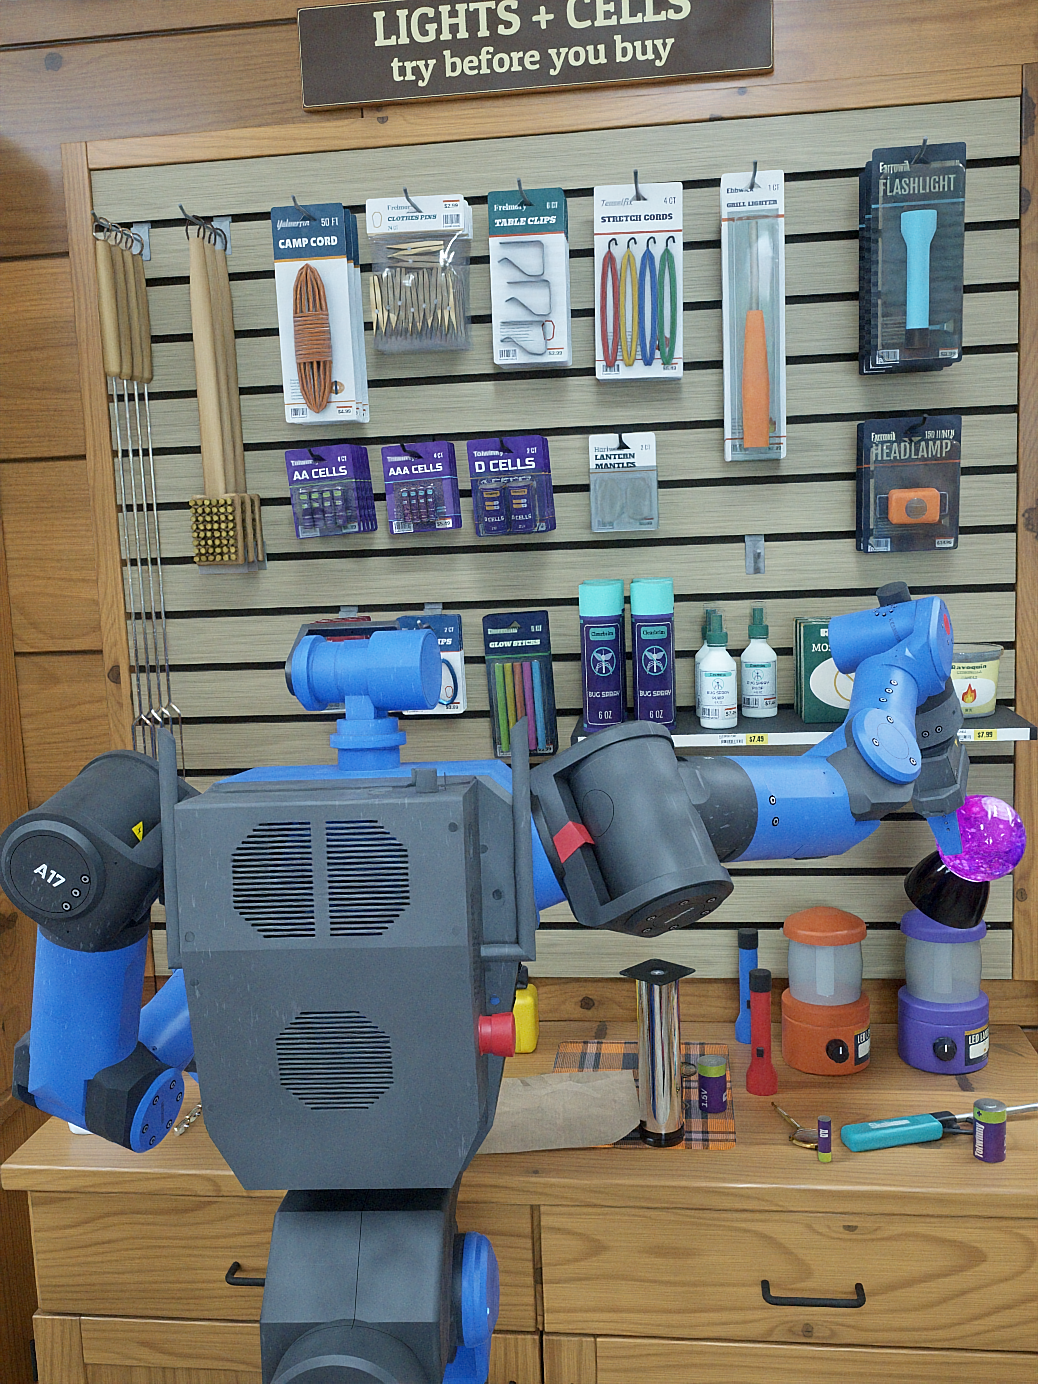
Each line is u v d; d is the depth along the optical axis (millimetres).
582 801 1043
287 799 894
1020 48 1643
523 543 1787
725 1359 1453
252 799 902
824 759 1169
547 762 1056
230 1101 924
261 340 1794
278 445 1824
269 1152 935
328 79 1739
